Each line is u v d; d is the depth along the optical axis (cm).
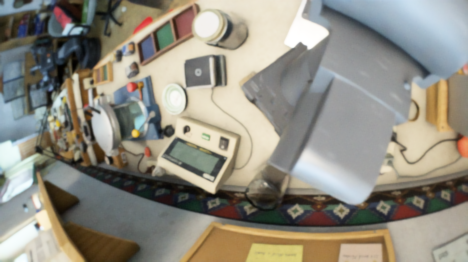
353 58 6.5
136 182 69.7
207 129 50.3
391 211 28.5
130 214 46.9
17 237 20.7
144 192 60.5
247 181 54.9
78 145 99.0
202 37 33.2
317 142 6.4
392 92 5.9
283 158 8.8
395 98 5.9
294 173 7.1
